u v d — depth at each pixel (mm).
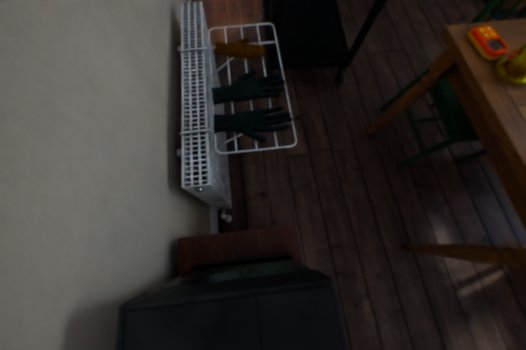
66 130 279
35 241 224
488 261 777
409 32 1760
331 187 1342
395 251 1215
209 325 238
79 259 277
